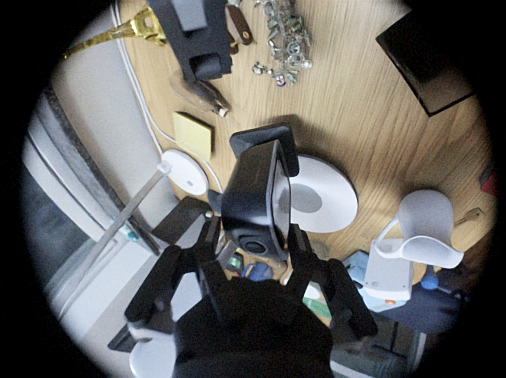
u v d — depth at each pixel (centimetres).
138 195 44.9
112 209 51.6
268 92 28.5
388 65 19.8
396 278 30.4
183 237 53.2
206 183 51.2
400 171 27.1
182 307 18.8
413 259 24.8
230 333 9.7
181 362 8.3
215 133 39.2
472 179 22.4
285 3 19.3
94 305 57.2
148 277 11.8
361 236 39.6
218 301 10.4
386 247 35.6
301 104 27.5
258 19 22.4
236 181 18.6
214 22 7.1
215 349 8.9
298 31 21.1
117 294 60.3
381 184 29.9
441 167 23.8
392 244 35.3
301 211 40.2
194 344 9.0
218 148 41.7
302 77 25.0
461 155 21.5
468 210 25.2
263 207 15.7
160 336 9.9
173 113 37.7
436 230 21.5
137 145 49.9
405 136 23.8
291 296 11.4
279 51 24.0
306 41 21.6
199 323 10.0
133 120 46.3
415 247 25.8
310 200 37.0
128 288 64.3
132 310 9.7
